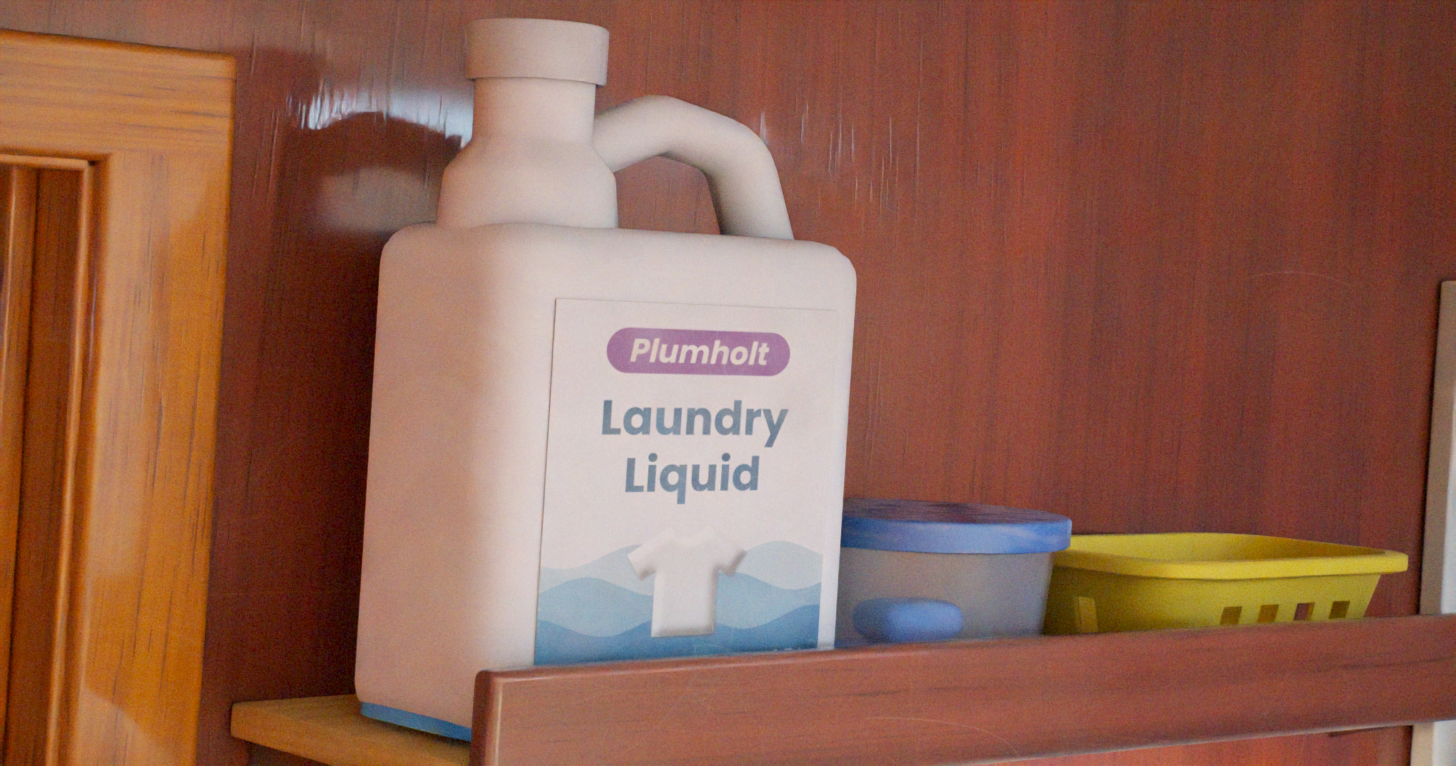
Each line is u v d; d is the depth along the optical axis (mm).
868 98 1065
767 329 872
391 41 926
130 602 865
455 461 824
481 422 816
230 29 888
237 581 901
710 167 903
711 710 836
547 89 840
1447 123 1298
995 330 1117
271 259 902
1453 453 1291
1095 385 1157
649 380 842
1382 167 1269
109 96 850
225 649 900
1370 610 1283
